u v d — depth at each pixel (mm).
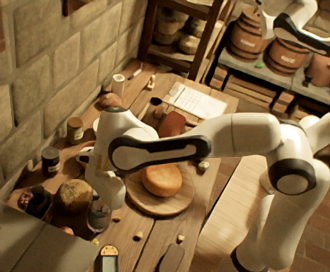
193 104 1733
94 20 1243
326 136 1319
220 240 1352
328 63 2964
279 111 3355
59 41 1056
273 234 942
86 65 1334
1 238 797
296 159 743
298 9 1183
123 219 1158
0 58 809
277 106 3323
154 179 1200
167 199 1232
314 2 1192
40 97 1073
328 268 2211
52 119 1226
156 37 1976
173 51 1987
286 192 768
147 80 1810
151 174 1214
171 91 1775
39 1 865
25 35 865
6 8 764
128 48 1781
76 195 1115
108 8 1323
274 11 1281
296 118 3299
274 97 3523
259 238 988
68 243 825
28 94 996
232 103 1831
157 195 1212
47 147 1176
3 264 756
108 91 1664
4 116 922
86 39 1236
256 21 2931
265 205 1063
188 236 1166
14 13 794
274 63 3139
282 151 774
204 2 1736
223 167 2682
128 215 1174
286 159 750
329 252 2308
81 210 1111
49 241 818
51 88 1132
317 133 1328
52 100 1166
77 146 1355
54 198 1158
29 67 951
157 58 1971
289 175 736
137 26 1782
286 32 1196
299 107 3450
